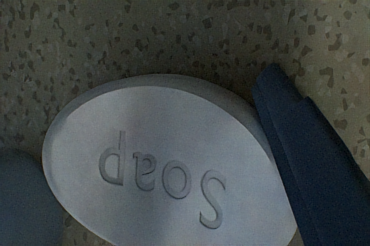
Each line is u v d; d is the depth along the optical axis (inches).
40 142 6.71
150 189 5.23
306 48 5.38
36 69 6.55
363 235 2.27
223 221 4.85
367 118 5.29
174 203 5.11
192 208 5.03
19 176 6.91
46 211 6.86
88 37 6.22
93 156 5.22
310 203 2.80
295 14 5.36
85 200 5.31
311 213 2.74
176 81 4.99
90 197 5.30
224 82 5.74
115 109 5.10
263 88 4.63
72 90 6.42
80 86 6.37
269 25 5.47
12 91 6.73
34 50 6.51
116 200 5.29
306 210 2.84
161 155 5.08
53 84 6.50
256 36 5.54
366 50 5.19
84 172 5.25
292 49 5.43
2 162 6.97
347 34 5.22
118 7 6.02
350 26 5.20
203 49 5.76
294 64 5.45
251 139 4.56
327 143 3.03
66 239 6.82
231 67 5.69
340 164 2.78
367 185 2.68
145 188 5.25
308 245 2.63
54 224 6.85
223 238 4.87
